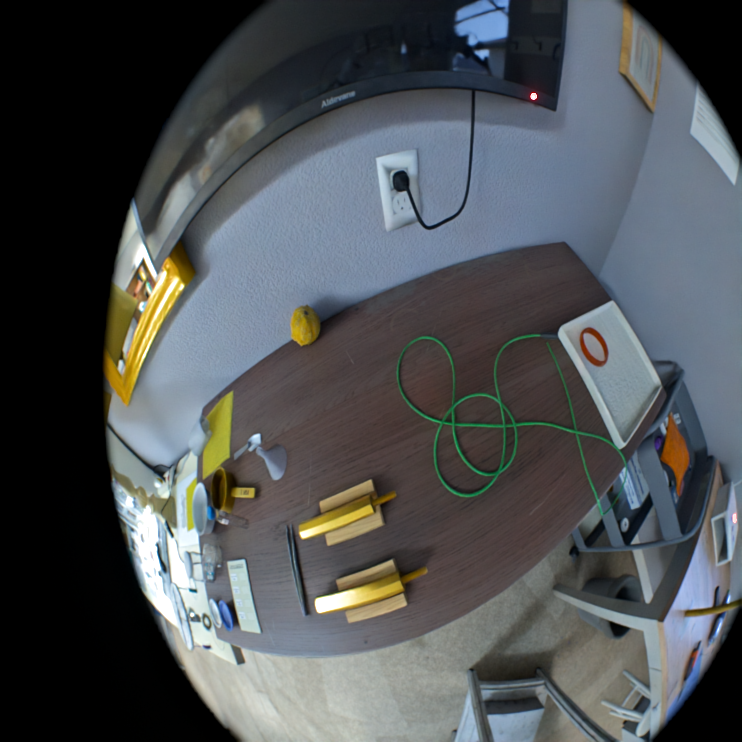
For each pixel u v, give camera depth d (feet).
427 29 0.323
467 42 0.393
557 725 1.237
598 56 0.406
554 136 0.993
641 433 0.972
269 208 0.690
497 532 0.825
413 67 0.444
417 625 0.659
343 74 0.365
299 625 0.581
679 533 0.851
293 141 0.550
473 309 1.333
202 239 0.479
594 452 0.950
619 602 1.232
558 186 1.335
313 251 1.002
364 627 0.636
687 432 1.452
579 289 1.476
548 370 1.154
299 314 1.030
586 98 0.734
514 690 1.614
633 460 2.068
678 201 0.934
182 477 0.916
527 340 1.239
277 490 0.852
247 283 0.848
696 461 1.254
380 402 1.072
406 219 1.143
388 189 0.967
